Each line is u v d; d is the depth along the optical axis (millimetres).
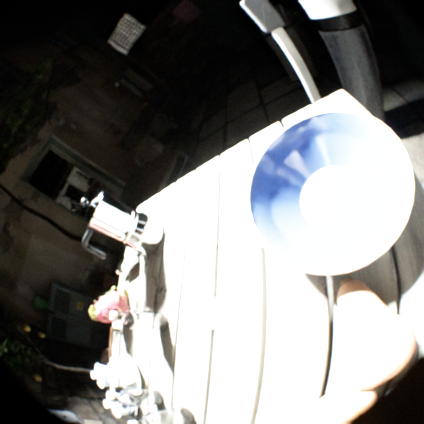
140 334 266
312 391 58
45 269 1480
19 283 1042
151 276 343
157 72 4555
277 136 209
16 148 1440
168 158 1469
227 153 373
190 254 297
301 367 89
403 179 79
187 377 152
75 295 1441
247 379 112
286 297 154
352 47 324
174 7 2704
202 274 255
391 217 84
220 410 87
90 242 2127
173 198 452
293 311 139
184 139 2772
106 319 268
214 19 3015
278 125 300
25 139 1498
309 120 186
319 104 246
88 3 2280
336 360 70
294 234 165
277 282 171
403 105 498
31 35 1187
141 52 3920
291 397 65
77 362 785
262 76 2071
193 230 324
